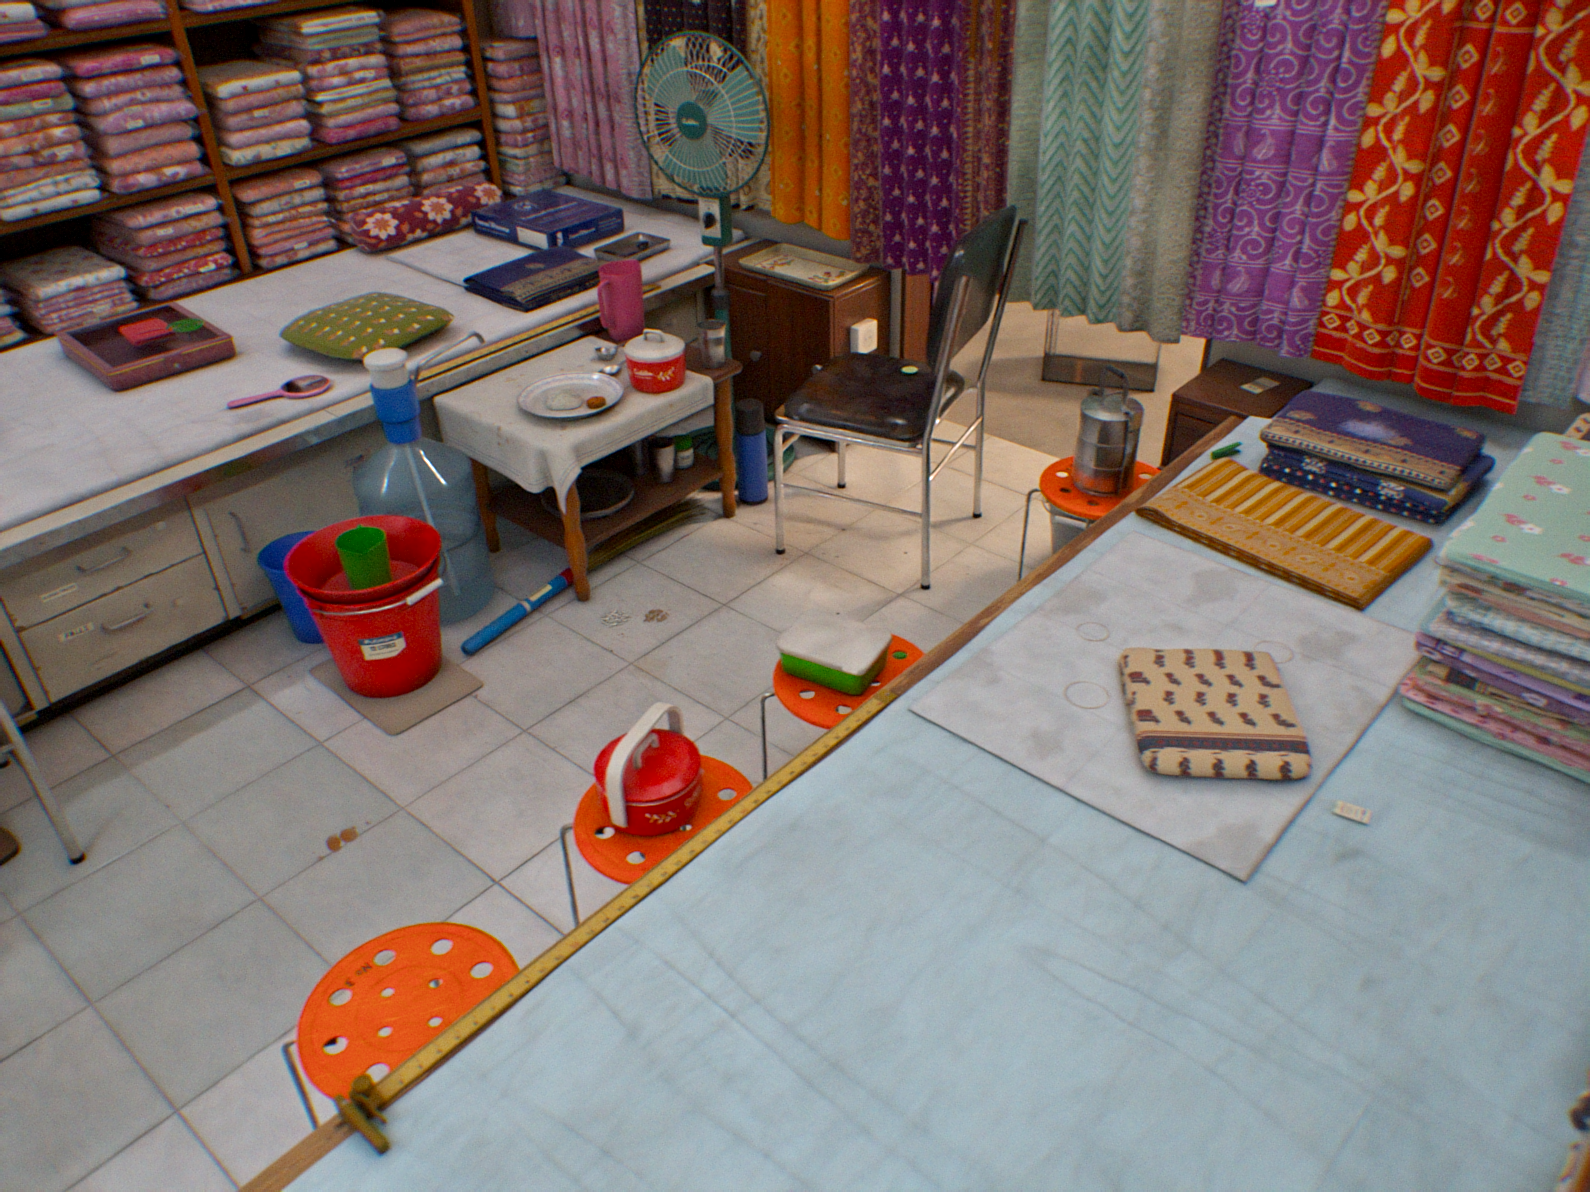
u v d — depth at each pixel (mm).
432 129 3825
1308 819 1644
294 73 3410
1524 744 1722
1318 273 2567
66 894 2253
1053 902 1539
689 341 3709
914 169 3056
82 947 2150
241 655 2855
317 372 2966
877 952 1480
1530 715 1687
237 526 2813
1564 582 1580
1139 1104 1303
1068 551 2240
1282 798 1673
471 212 3778
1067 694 1870
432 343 3092
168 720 2664
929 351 2662
